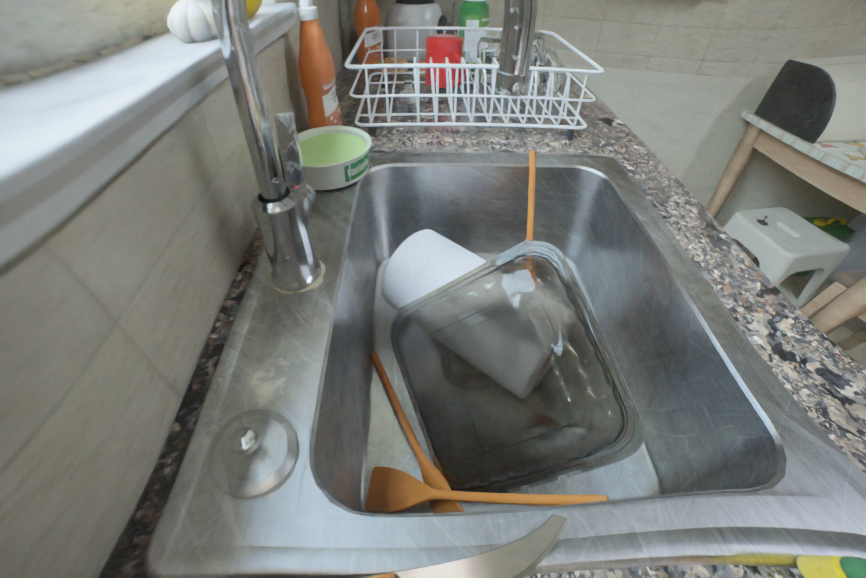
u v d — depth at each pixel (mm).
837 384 309
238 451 243
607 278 560
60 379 190
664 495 246
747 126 1365
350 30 1122
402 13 918
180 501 237
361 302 505
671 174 584
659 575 213
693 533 226
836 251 1173
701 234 469
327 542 225
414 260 506
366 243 571
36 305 179
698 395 356
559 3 1093
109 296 226
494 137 659
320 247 439
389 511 372
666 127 1372
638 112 1334
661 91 1278
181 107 257
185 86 261
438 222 646
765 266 1226
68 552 197
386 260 673
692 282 400
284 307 373
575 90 870
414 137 654
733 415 313
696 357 364
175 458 262
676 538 224
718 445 326
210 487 246
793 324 358
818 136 1062
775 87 1185
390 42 977
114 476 223
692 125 1364
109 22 301
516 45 251
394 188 605
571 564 215
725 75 1235
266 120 289
